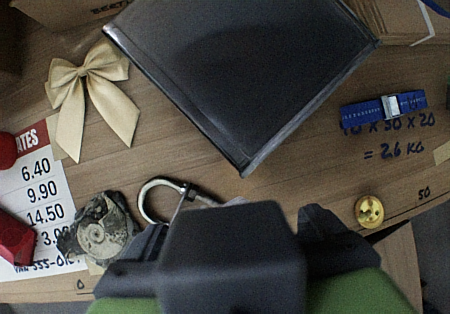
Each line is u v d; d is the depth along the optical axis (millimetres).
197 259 56
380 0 258
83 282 346
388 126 324
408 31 260
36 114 329
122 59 317
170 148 330
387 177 330
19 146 332
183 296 53
